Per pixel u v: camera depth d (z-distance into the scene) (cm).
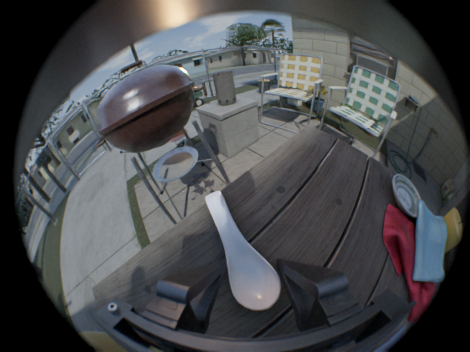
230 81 87.0
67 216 83.9
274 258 12.6
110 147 200.0
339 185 17.6
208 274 7.5
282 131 142.1
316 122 153.3
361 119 79.2
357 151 22.3
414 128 70.9
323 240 12.9
